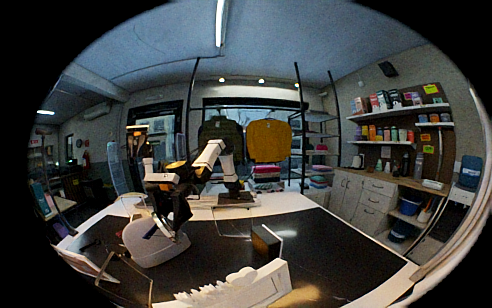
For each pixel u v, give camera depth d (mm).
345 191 1388
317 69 1358
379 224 868
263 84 1892
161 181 253
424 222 474
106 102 1138
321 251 321
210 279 201
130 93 1374
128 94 1335
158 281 137
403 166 893
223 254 323
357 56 792
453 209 269
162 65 938
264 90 1922
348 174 1345
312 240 391
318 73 1481
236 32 574
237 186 719
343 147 1915
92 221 279
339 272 205
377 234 911
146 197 671
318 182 1822
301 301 119
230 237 426
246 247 368
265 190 1839
